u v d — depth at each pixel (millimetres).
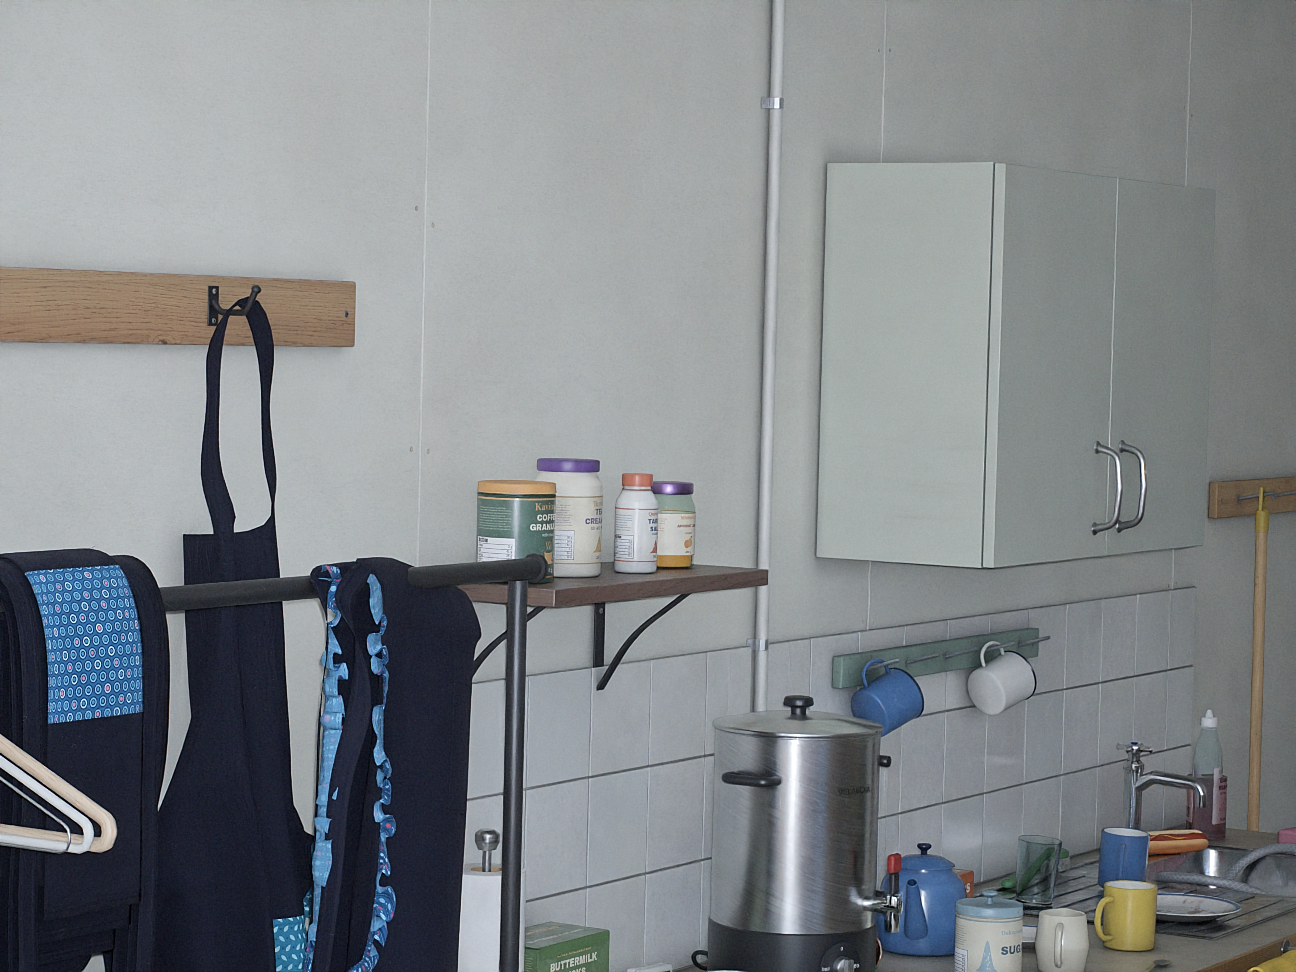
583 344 4425
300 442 3917
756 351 4815
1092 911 5255
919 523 4891
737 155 4743
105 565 3164
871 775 4474
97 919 3152
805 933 4427
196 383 3750
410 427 4102
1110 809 5947
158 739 3205
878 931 4885
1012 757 5590
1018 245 4849
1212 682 6348
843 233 4947
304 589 3450
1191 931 5093
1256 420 6475
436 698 3653
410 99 4070
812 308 4950
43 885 3069
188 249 3727
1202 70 6165
